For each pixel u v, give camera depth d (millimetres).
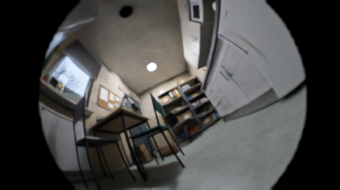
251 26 149
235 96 743
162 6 903
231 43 419
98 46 991
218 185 121
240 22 201
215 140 714
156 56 2236
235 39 355
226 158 283
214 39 565
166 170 492
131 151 471
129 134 1475
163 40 1840
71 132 228
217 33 491
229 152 321
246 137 318
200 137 1360
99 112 925
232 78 681
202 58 1581
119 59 1678
